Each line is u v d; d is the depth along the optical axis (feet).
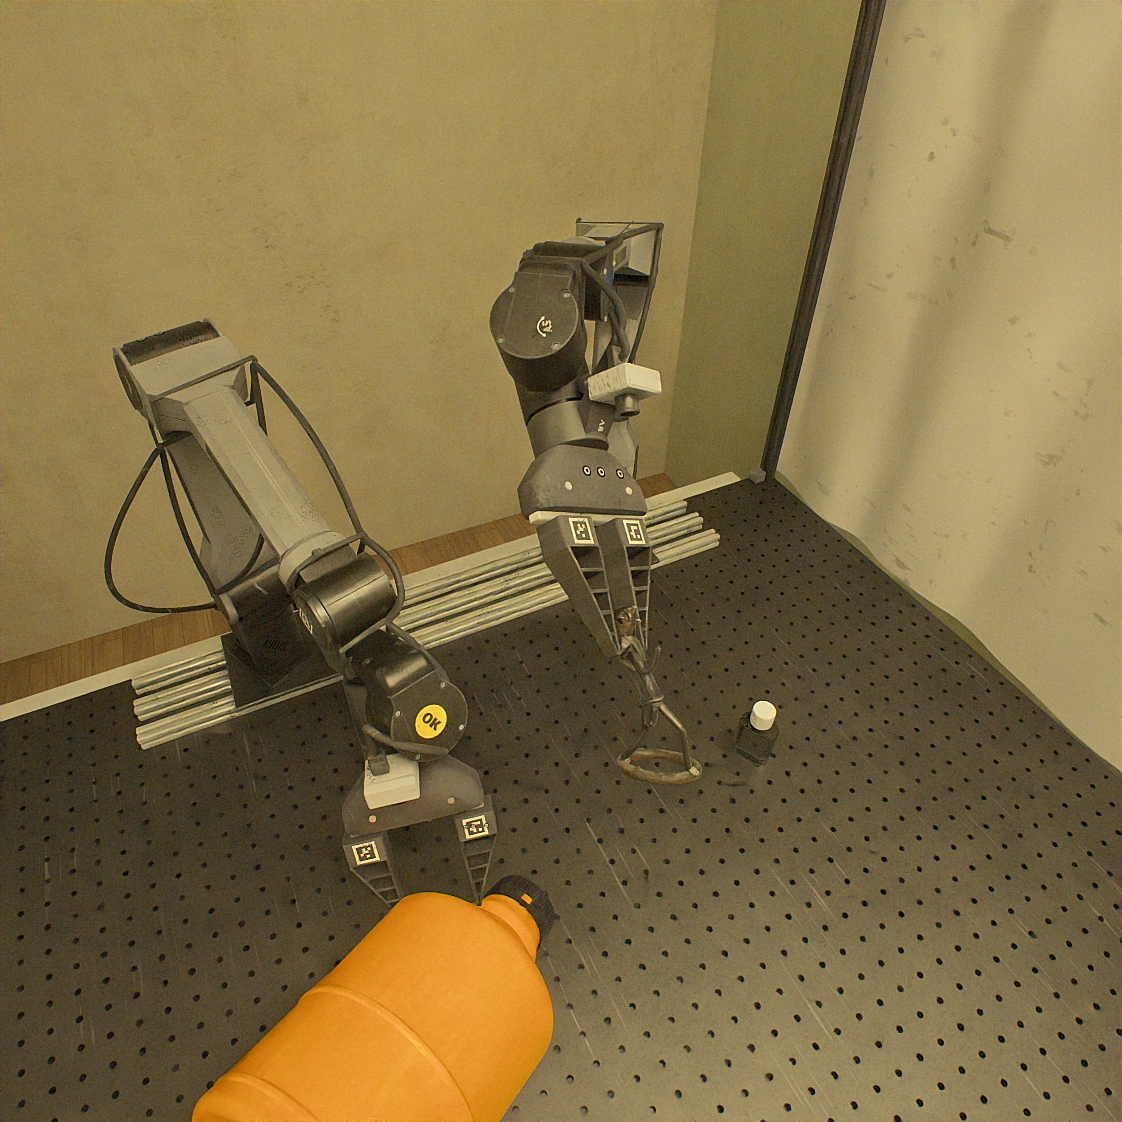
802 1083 1.964
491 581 3.318
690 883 2.384
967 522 3.027
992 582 3.027
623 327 1.607
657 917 2.303
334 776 2.663
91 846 2.444
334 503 7.041
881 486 3.404
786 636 3.176
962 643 3.149
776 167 5.598
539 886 2.375
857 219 3.023
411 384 6.597
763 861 2.438
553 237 6.284
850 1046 2.030
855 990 2.140
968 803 2.591
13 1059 1.966
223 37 4.452
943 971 2.175
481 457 7.454
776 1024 2.075
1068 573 2.656
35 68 4.141
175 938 2.231
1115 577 2.484
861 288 3.104
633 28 5.460
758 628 3.209
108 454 5.801
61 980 2.128
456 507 7.726
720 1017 2.090
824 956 2.213
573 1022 2.080
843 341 3.293
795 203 5.534
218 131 4.765
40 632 6.519
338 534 1.771
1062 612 2.723
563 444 1.665
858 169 2.953
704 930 2.273
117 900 2.312
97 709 2.861
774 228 5.826
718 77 5.873
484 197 5.816
